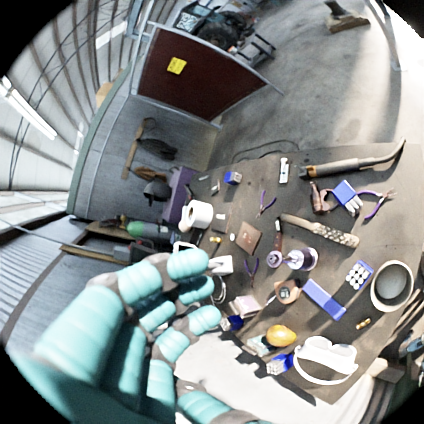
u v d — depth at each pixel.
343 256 0.354
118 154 2.394
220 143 3.129
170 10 4.287
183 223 1.139
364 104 0.906
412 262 0.185
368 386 0.231
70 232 1.524
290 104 1.732
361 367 0.177
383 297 0.222
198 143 3.210
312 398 0.252
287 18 1.955
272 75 2.145
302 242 0.475
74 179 1.963
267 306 0.516
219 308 0.730
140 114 2.475
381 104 0.751
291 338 0.366
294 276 0.467
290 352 0.375
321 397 0.201
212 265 0.701
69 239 1.323
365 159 0.316
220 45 4.498
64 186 5.200
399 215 0.239
